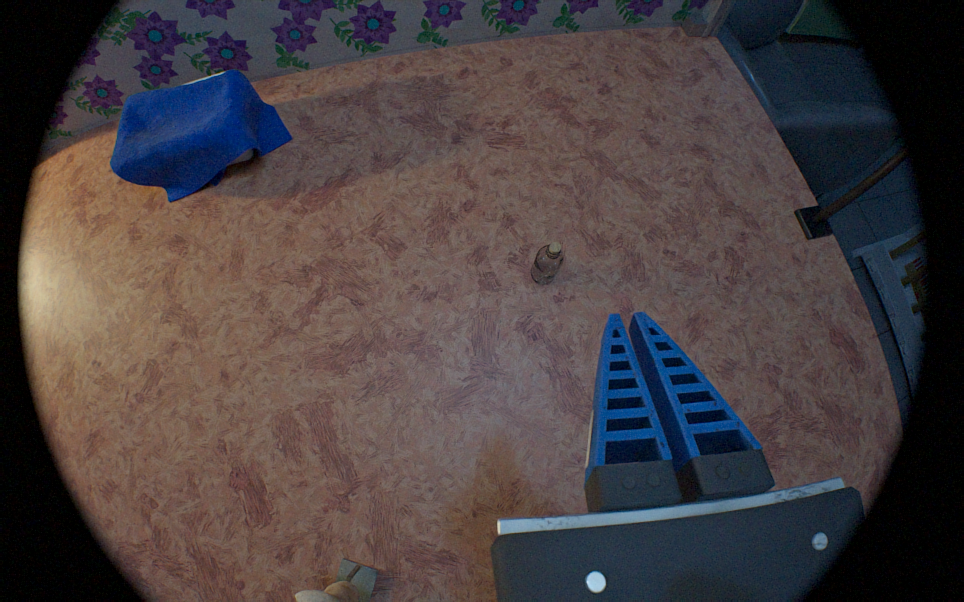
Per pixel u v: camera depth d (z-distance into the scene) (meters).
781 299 0.614
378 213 0.657
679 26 0.840
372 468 0.523
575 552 0.105
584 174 0.689
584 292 0.614
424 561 0.484
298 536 0.490
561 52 0.796
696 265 0.632
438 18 0.730
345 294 0.608
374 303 0.603
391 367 0.570
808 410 0.552
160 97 0.622
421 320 0.595
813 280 0.627
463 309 0.602
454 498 0.512
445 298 0.607
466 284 0.616
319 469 0.521
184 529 0.485
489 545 0.492
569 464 0.528
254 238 0.639
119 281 0.610
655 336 0.160
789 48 2.004
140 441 0.524
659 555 0.102
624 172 0.693
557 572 0.102
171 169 0.622
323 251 0.632
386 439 0.536
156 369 0.561
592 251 0.638
